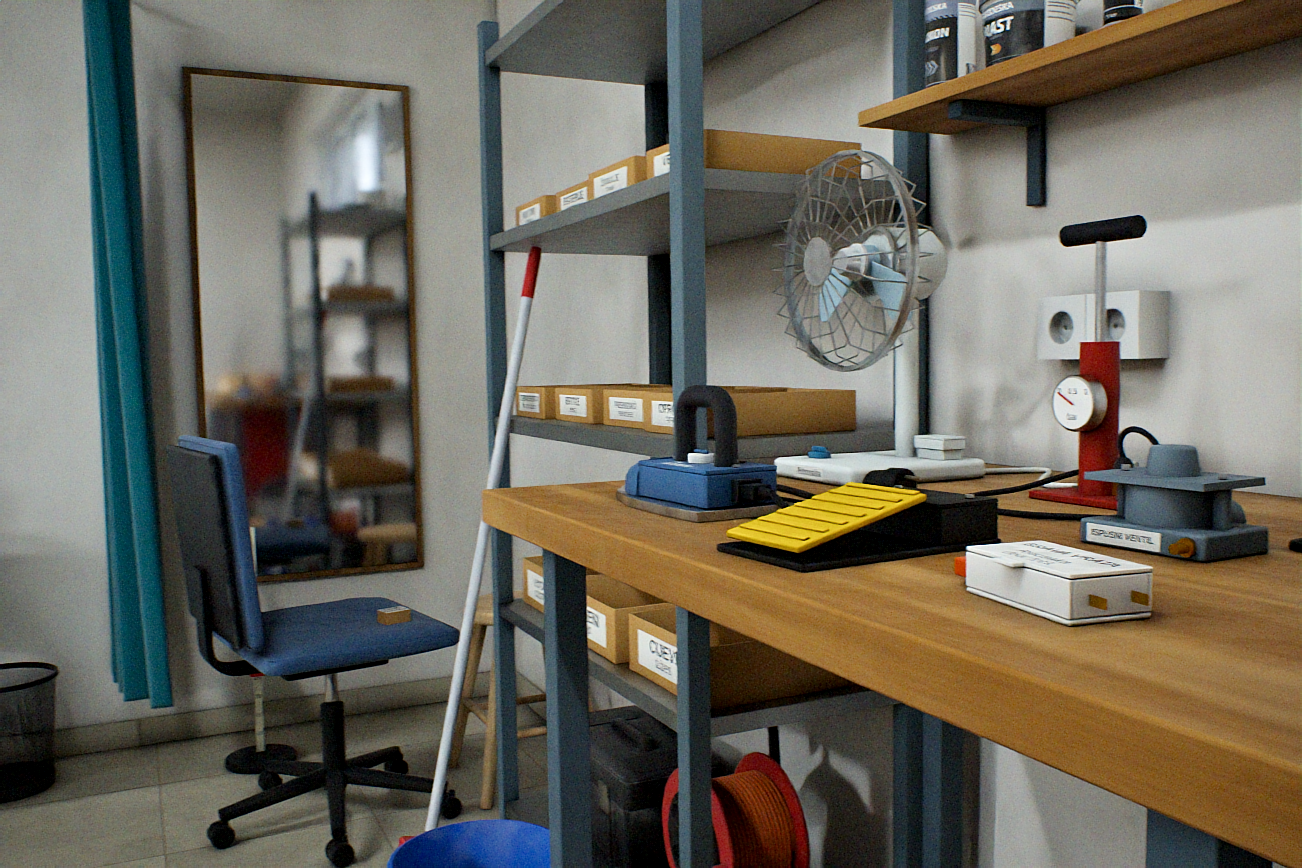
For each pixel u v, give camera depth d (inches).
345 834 92.10
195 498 91.97
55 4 113.93
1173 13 41.33
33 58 113.39
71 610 118.11
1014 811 59.98
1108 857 54.18
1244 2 38.88
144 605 105.81
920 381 64.17
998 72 49.72
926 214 64.25
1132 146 50.94
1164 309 49.41
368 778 100.79
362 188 127.59
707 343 89.18
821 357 52.24
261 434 124.52
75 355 116.78
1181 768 17.36
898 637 23.74
